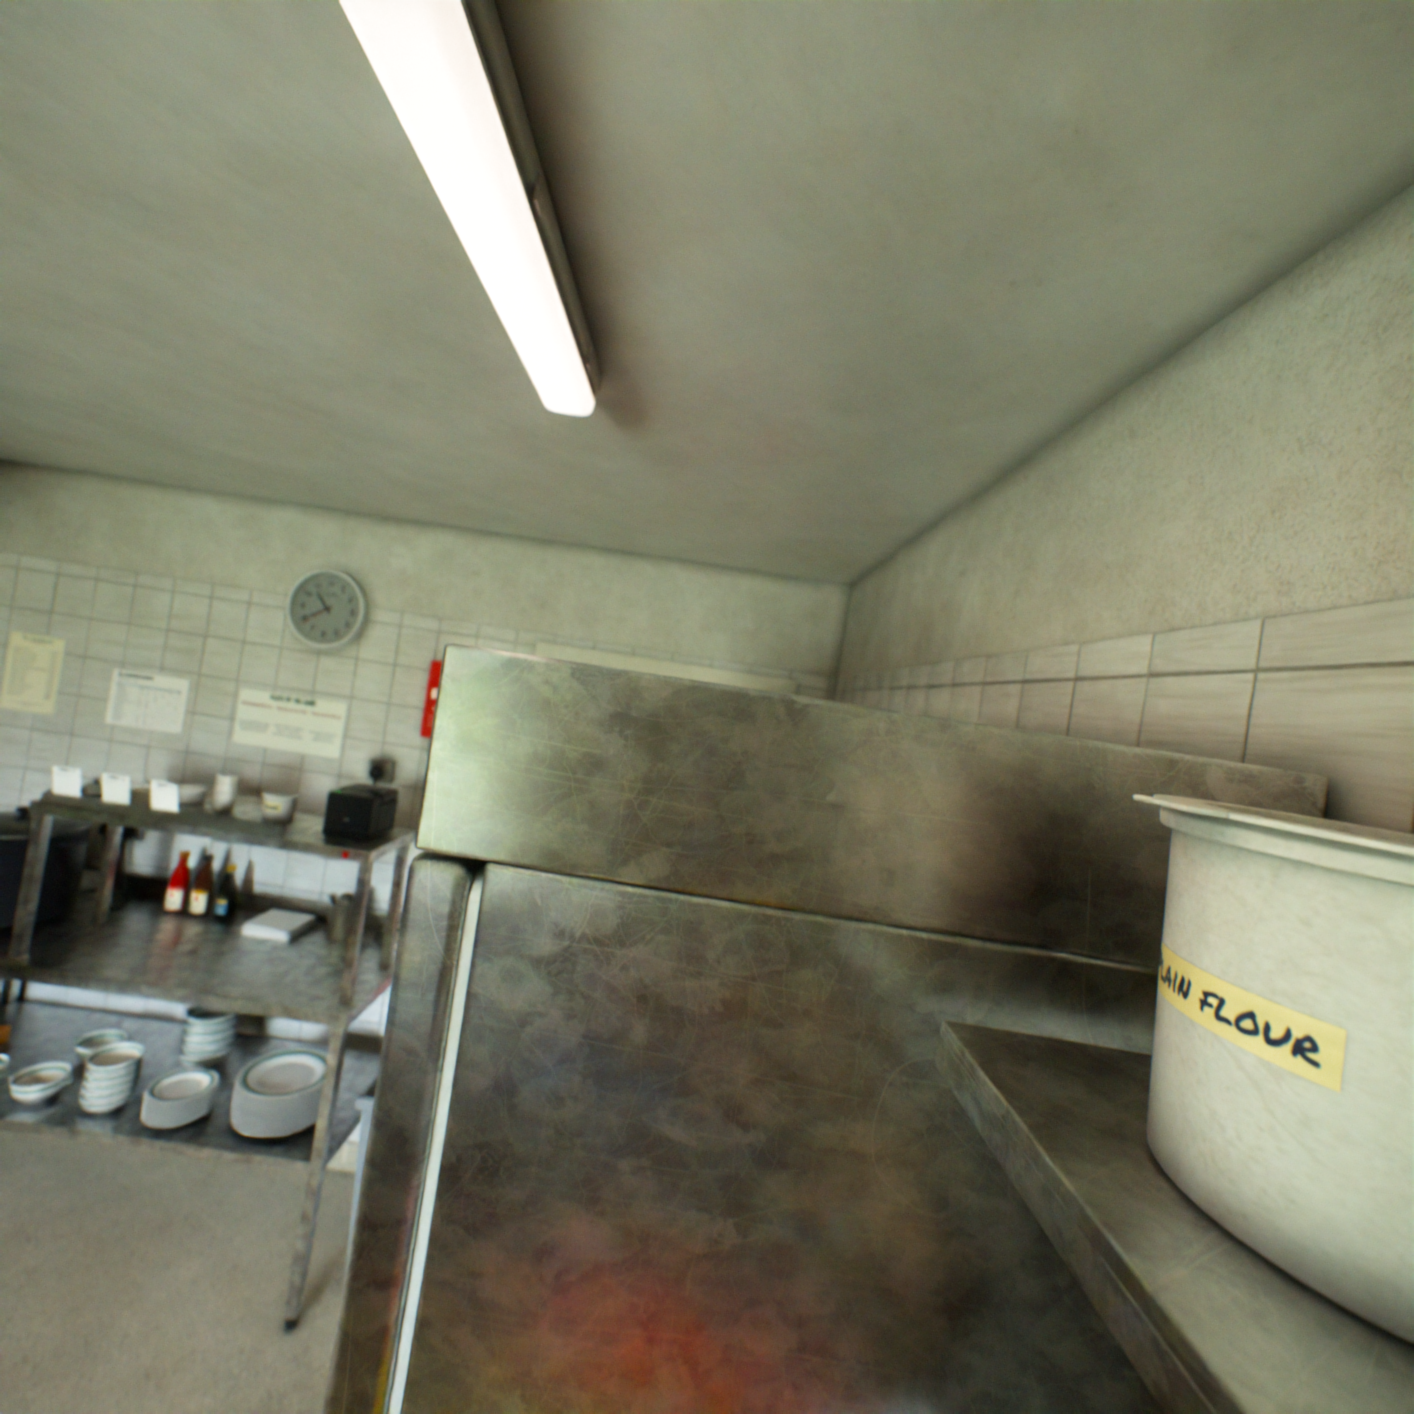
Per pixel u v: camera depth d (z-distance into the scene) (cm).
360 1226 54.9
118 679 261.2
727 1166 54.4
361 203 78.8
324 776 259.8
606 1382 54.4
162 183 81.2
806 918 54.6
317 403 147.1
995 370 93.6
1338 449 59.9
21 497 263.4
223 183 79.3
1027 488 118.9
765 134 60.9
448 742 55.2
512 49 56.6
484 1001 54.9
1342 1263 28.7
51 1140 253.4
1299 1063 30.0
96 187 84.3
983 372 94.6
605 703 55.0
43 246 100.5
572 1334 54.4
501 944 54.9
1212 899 34.0
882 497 152.7
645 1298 54.4
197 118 70.0
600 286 87.9
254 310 108.9
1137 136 56.2
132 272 103.3
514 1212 54.6
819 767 54.7
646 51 54.9
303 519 261.6
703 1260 54.3
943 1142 54.2
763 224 72.1
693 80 56.8
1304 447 63.3
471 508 224.7
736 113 59.2
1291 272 68.4
